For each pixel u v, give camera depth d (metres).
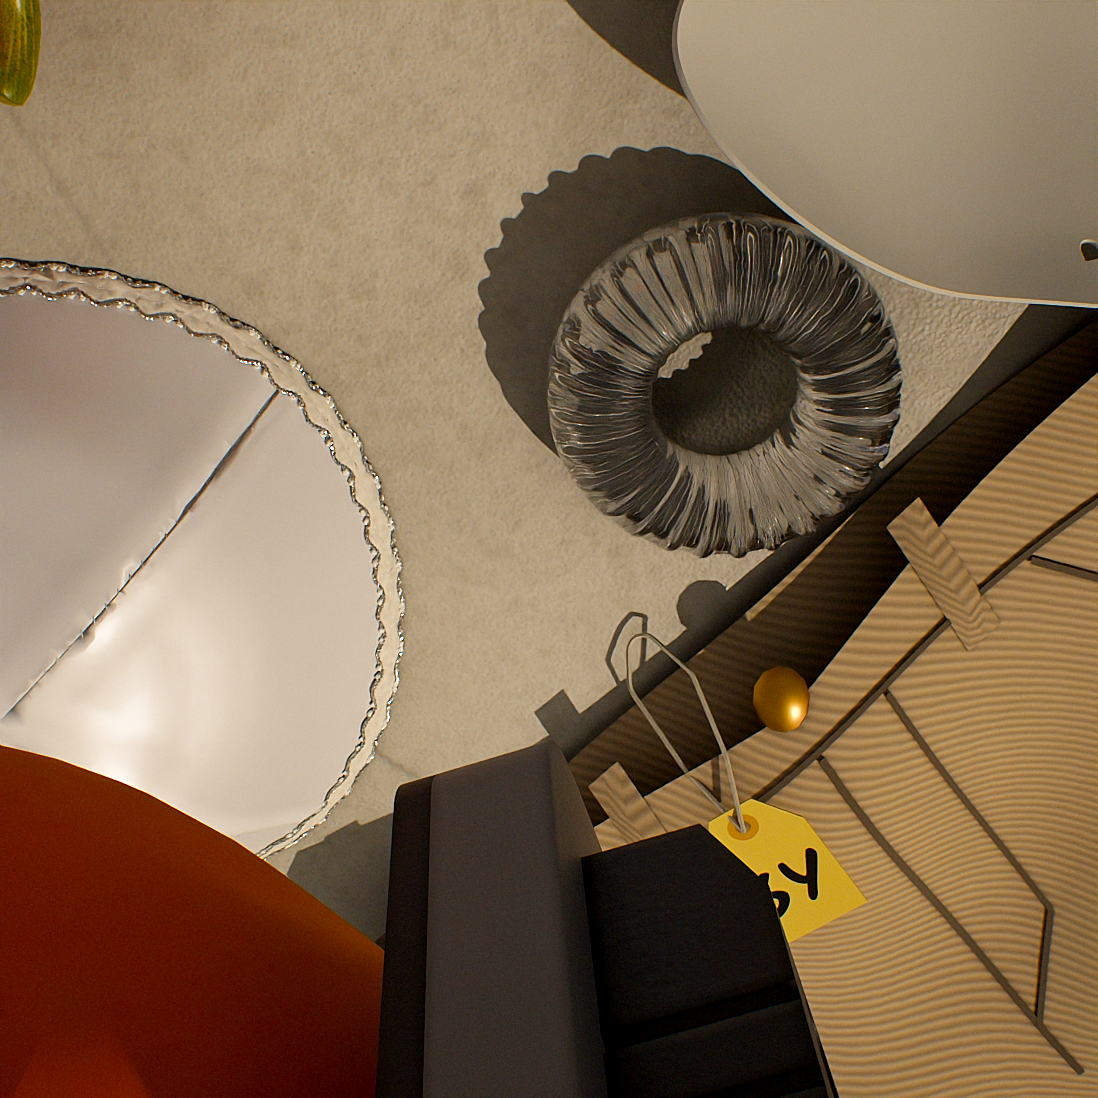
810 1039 0.054
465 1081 0.051
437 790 0.066
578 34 0.335
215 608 0.344
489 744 0.404
